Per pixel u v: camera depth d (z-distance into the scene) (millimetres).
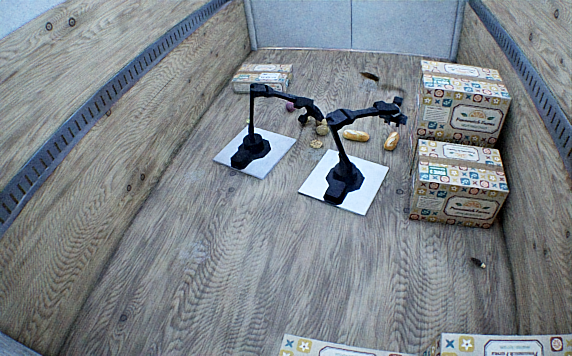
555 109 1041
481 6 1948
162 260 1578
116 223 1649
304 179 1898
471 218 1499
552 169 1065
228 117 2423
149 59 1752
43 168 1148
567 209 926
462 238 1503
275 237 1630
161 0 1760
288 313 1338
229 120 2394
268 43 3213
